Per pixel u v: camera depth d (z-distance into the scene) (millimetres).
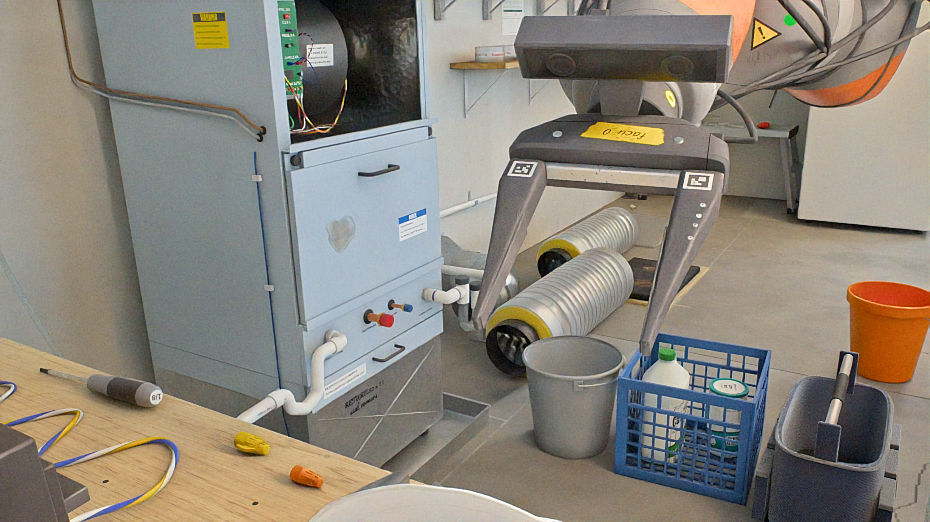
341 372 1709
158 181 1701
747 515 1762
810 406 1938
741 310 3027
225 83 1502
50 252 1749
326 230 1593
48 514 310
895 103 3858
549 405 1967
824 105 844
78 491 334
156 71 1603
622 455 1915
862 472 1524
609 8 504
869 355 2384
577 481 1912
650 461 1968
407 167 1816
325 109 1922
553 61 443
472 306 2065
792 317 2941
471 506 244
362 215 1691
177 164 1649
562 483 1906
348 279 1678
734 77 680
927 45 3720
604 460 2002
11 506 296
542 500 1839
